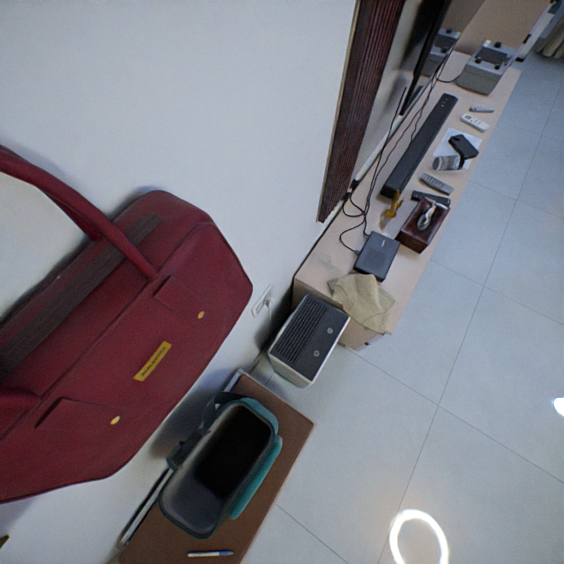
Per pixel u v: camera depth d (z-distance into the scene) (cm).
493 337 148.3
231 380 103.7
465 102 150.0
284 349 95.5
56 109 17.8
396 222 117.3
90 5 16.6
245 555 81.4
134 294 20.7
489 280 162.3
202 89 26.7
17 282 21.2
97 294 20.2
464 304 156.3
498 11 149.7
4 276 20.2
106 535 74.3
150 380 24.8
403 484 121.7
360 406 134.9
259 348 130.4
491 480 121.9
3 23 14.1
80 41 17.1
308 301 102.8
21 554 42.0
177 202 23.9
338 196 93.5
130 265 21.0
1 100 15.5
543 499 118.9
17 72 15.4
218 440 88.9
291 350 95.3
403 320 152.8
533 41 242.2
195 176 32.2
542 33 251.2
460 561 110.8
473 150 131.7
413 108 148.4
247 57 29.6
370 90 63.5
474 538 113.7
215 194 37.4
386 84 75.0
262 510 83.4
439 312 154.5
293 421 93.3
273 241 68.1
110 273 20.8
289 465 88.1
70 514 49.3
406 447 127.5
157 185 28.0
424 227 110.4
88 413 20.4
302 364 93.5
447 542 113.3
